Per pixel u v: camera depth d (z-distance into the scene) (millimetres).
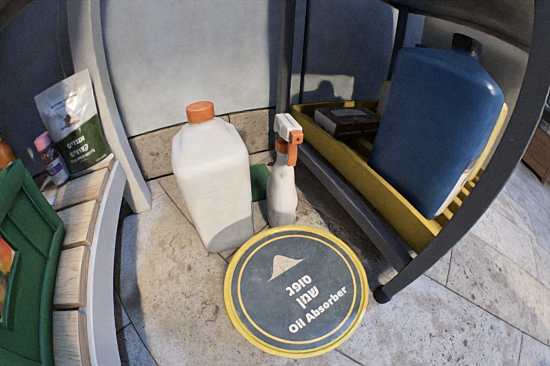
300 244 273
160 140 523
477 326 222
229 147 291
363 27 546
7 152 133
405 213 284
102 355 101
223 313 310
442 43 427
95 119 269
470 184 372
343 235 460
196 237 436
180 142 291
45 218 137
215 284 354
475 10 193
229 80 511
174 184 570
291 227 294
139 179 440
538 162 759
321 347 166
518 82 230
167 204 506
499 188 115
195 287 343
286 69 472
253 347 265
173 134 532
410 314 295
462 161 200
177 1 309
